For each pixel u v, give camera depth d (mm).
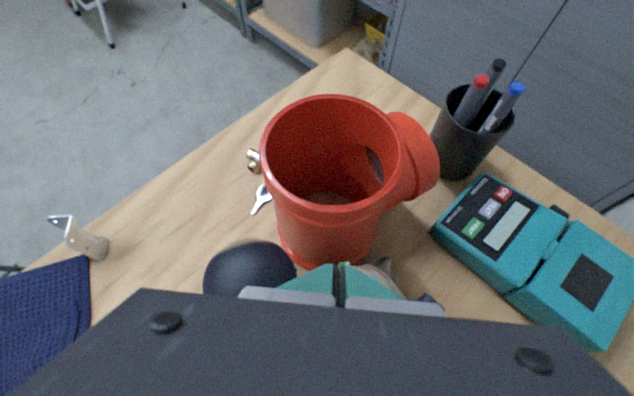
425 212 411
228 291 241
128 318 67
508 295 350
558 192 423
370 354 61
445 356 61
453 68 932
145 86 1628
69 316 350
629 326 347
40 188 1360
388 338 66
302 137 314
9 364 326
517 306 349
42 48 1771
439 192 424
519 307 348
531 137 890
